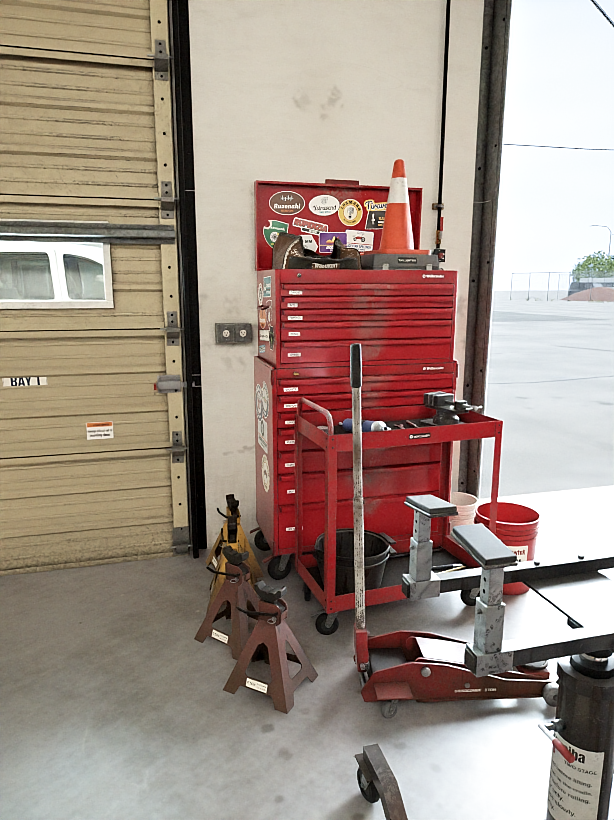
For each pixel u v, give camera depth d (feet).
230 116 9.826
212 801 5.703
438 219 10.965
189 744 6.411
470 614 8.948
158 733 6.567
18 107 8.991
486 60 10.747
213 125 9.785
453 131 10.854
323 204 10.395
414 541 4.263
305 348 9.193
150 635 8.403
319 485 9.683
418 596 4.293
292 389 9.251
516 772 6.047
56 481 10.181
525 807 5.642
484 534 3.550
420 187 10.895
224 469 10.956
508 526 9.225
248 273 10.390
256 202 9.937
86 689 7.280
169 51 9.411
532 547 9.404
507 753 6.292
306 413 8.990
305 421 8.527
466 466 12.271
